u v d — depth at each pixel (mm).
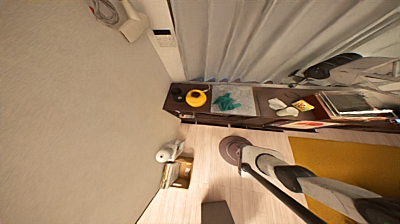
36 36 194
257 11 405
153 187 870
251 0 364
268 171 622
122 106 424
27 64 189
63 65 236
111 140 391
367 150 1260
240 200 1124
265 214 1056
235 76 798
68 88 249
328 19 392
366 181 1116
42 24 200
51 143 232
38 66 201
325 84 768
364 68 260
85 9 263
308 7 347
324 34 437
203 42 566
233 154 1224
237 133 1489
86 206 329
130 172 532
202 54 651
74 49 251
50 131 229
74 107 266
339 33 443
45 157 226
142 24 392
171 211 1121
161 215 1111
